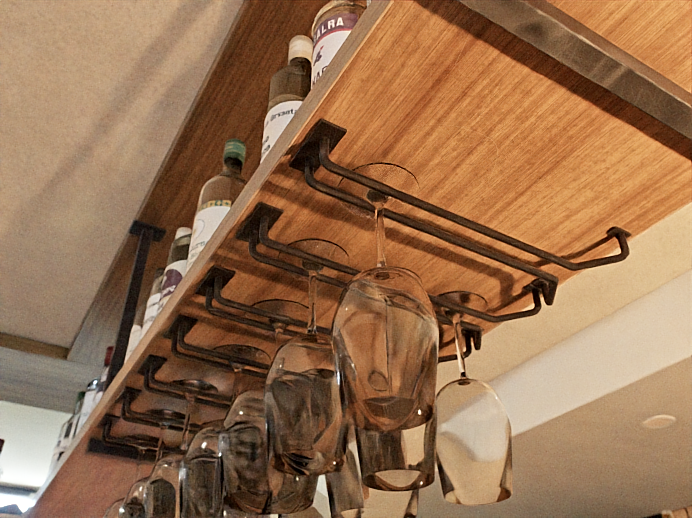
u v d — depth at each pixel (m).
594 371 1.712
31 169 1.272
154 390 0.844
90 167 1.267
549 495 2.406
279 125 0.697
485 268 0.671
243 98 1.071
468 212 0.597
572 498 2.439
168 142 1.213
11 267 1.546
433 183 0.565
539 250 0.594
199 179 1.231
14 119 1.166
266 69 1.023
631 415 1.776
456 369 1.999
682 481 2.268
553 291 0.645
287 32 0.968
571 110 0.497
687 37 0.444
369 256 0.653
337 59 0.481
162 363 0.841
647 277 1.585
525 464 2.115
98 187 1.315
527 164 0.545
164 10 0.987
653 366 1.561
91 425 1.025
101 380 1.210
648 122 0.507
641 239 1.459
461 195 0.577
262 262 0.604
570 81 0.475
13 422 2.348
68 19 1.000
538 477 2.228
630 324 1.657
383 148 0.530
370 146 0.528
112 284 1.526
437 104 0.492
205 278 0.681
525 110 0.497
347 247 0.641
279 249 0.587
